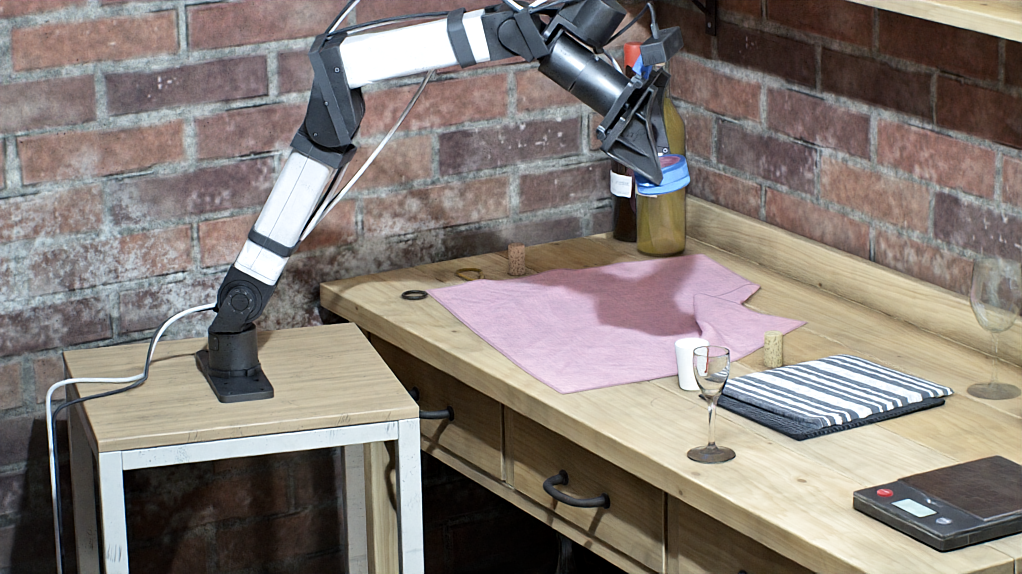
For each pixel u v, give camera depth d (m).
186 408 3.376
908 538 2.937
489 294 3.857
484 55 3.309
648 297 3.826
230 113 3.828
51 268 3.744
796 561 2.965
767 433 3.270
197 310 3.477
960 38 3.527
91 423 3.331
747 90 3.970
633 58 4.048
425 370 3.759
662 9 4.136
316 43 3.355
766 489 3.089
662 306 3.783
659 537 3.279
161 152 3.787
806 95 3.847
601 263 4.004
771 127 3.934
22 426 3.780
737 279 3.904
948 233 3.612
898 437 3.248
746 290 3.823
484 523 4.213
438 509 4.162
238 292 3.414
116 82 3.729
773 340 3.501
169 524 3.933
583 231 4.178
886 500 2.989
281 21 3.832
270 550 4.029
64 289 3.763
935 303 3.627
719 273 3.935
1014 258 3.501
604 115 3.323
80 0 3.676
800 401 3.341
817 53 3.807
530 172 4.103
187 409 3.373
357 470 3.745
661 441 3.251
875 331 3.655
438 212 4.037
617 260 4.018
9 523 3.805
